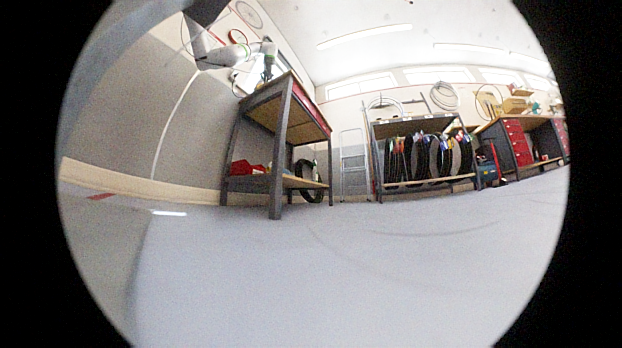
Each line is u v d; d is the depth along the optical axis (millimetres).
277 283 101
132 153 247
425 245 148
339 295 83
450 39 868
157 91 333
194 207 446
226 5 181
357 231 313
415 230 237
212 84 673
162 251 81
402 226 295
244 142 973
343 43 1705
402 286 76
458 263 67
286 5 1051
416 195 1401
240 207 737
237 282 89
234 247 175
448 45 780
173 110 446
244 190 926
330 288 96
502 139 523
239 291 76
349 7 1040
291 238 267
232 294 69
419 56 1517
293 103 824
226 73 773
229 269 108
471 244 85
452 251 96
